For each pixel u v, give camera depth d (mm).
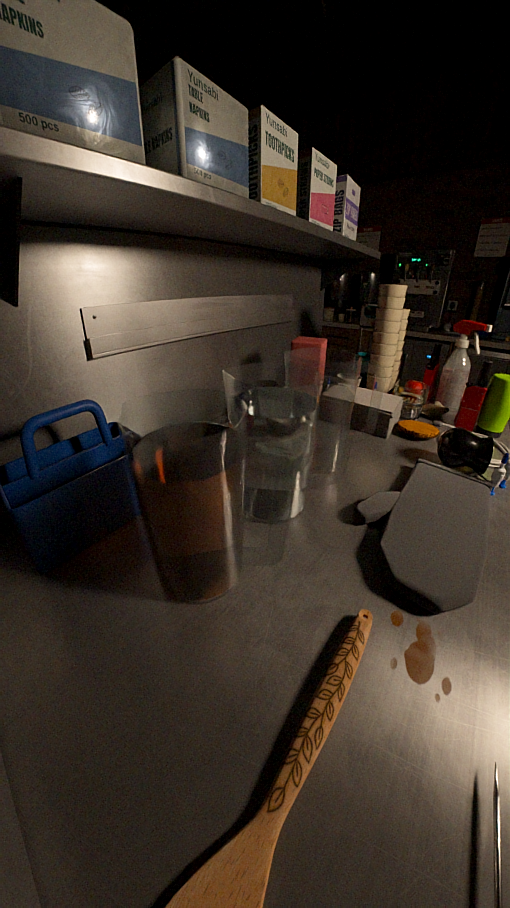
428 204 2516
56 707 214
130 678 237
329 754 190
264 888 134
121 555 361
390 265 2942
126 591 315
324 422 711
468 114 2080
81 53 217
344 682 220
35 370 393
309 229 508
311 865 144
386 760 184
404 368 2538
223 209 356
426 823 155
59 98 218
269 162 465
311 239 573
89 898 133
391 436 641
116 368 495
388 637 263
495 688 216
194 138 324
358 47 1918
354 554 357
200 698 225
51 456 411
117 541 382
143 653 256
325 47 1837
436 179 2403
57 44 204
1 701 214
